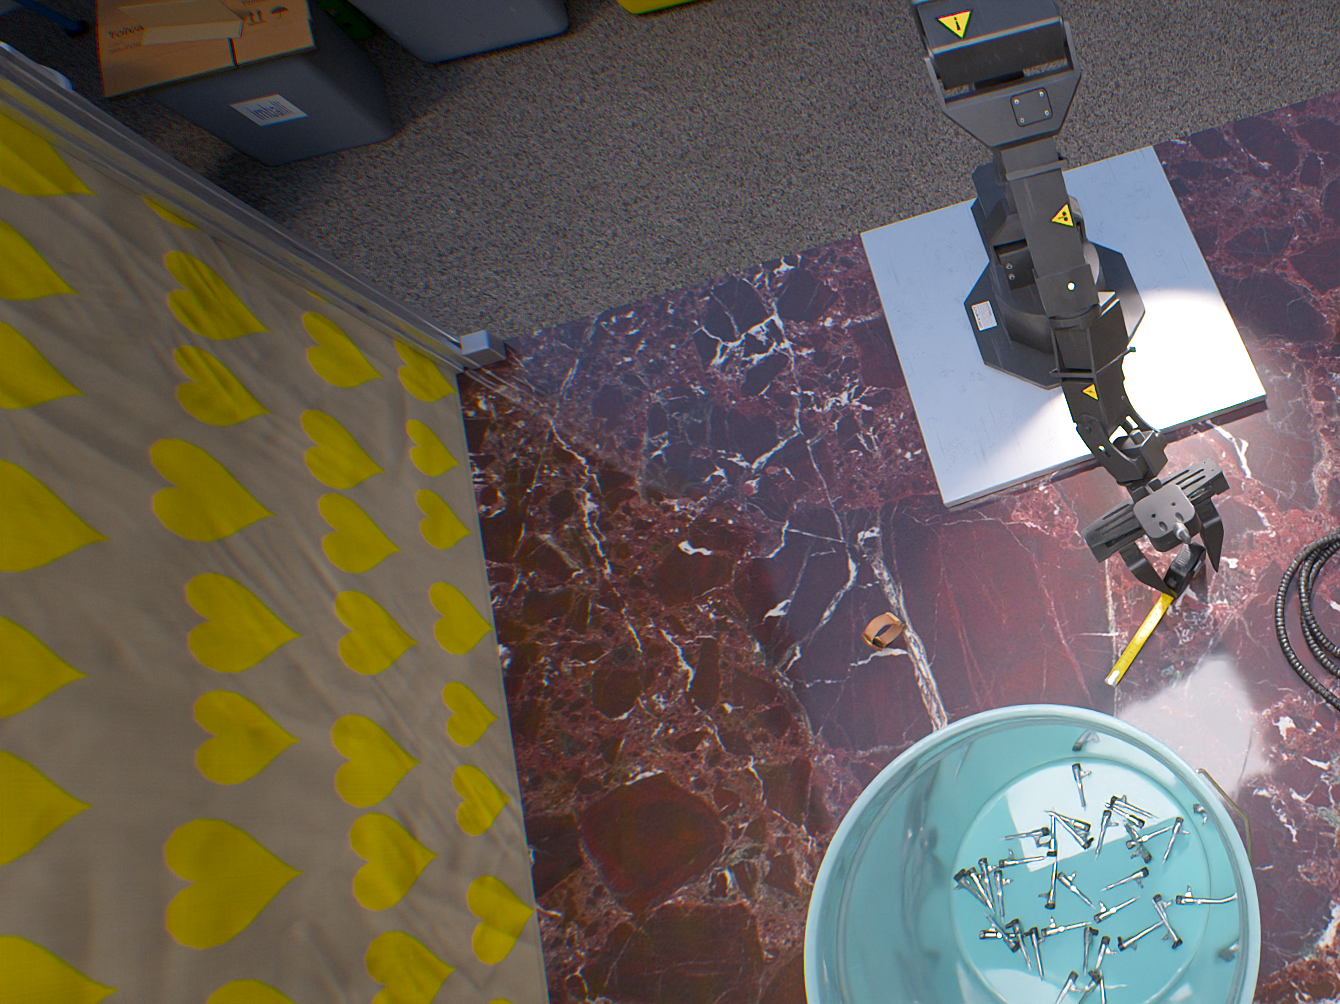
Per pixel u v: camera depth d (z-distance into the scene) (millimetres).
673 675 862
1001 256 830
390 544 784
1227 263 1011
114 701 542
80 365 595
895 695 859
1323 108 1081
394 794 698
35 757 496
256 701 622
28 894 472
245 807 590
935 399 939
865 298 993
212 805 572
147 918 519
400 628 761
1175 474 818
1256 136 1067
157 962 516
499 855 776
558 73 2087
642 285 1916
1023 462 918
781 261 1007
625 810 823
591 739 842
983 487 909
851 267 1005
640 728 846
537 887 801
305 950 594
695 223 1966
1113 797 815
